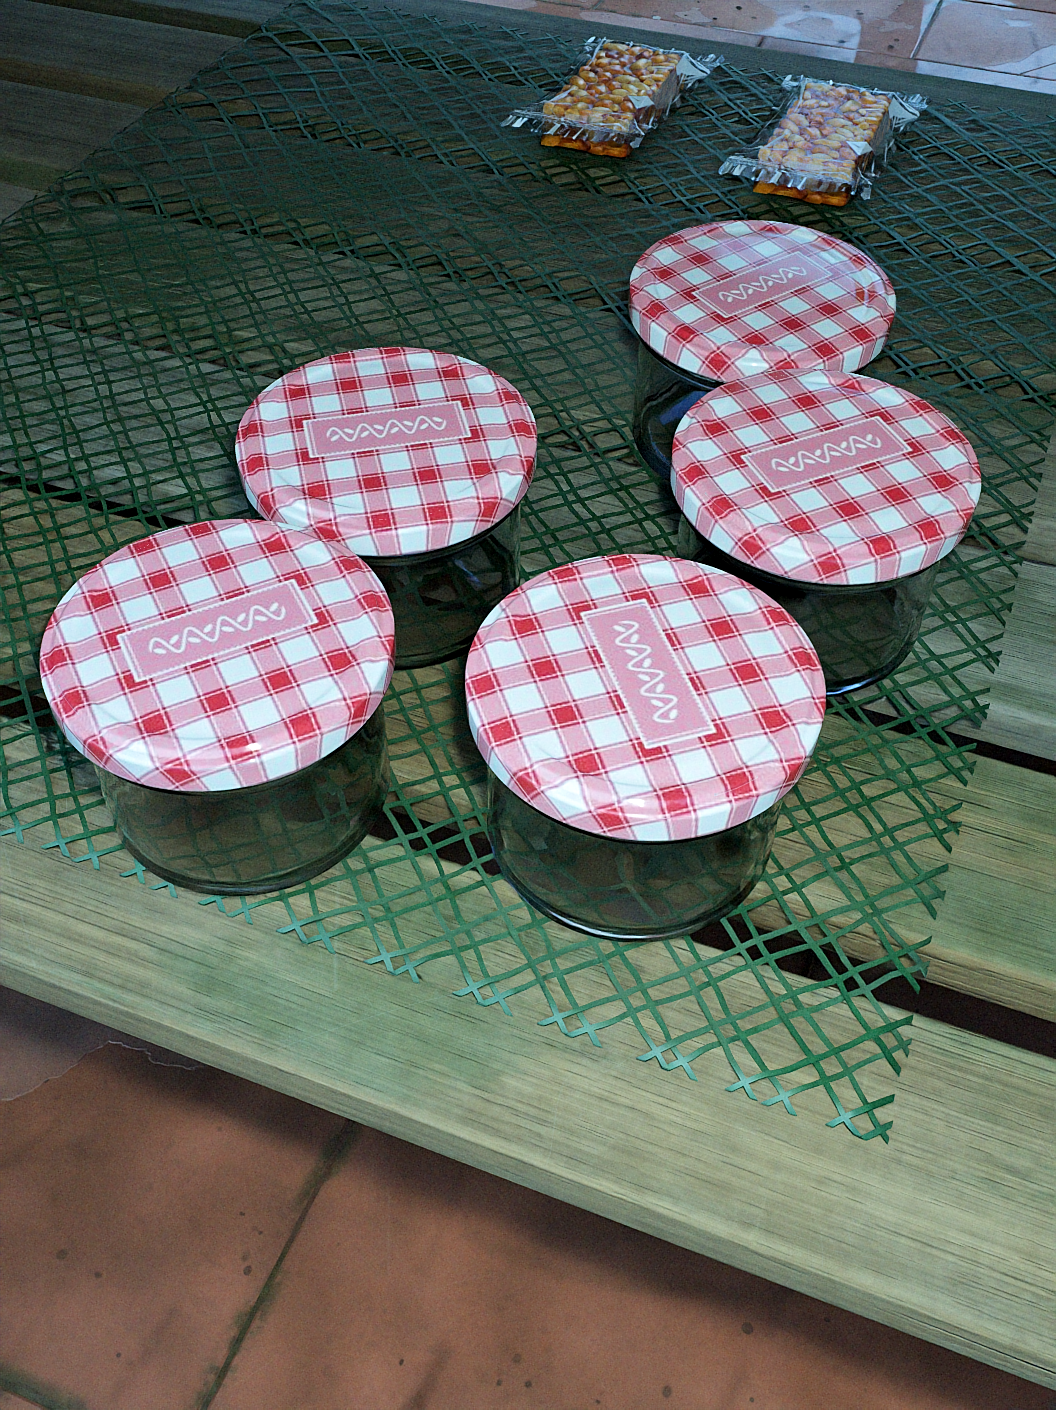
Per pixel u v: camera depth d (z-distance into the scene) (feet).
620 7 4.114
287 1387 1.512
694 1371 1.525
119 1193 1.661
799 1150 1.049
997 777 1.298
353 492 1.237
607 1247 1.617
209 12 2.520
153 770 1.032
